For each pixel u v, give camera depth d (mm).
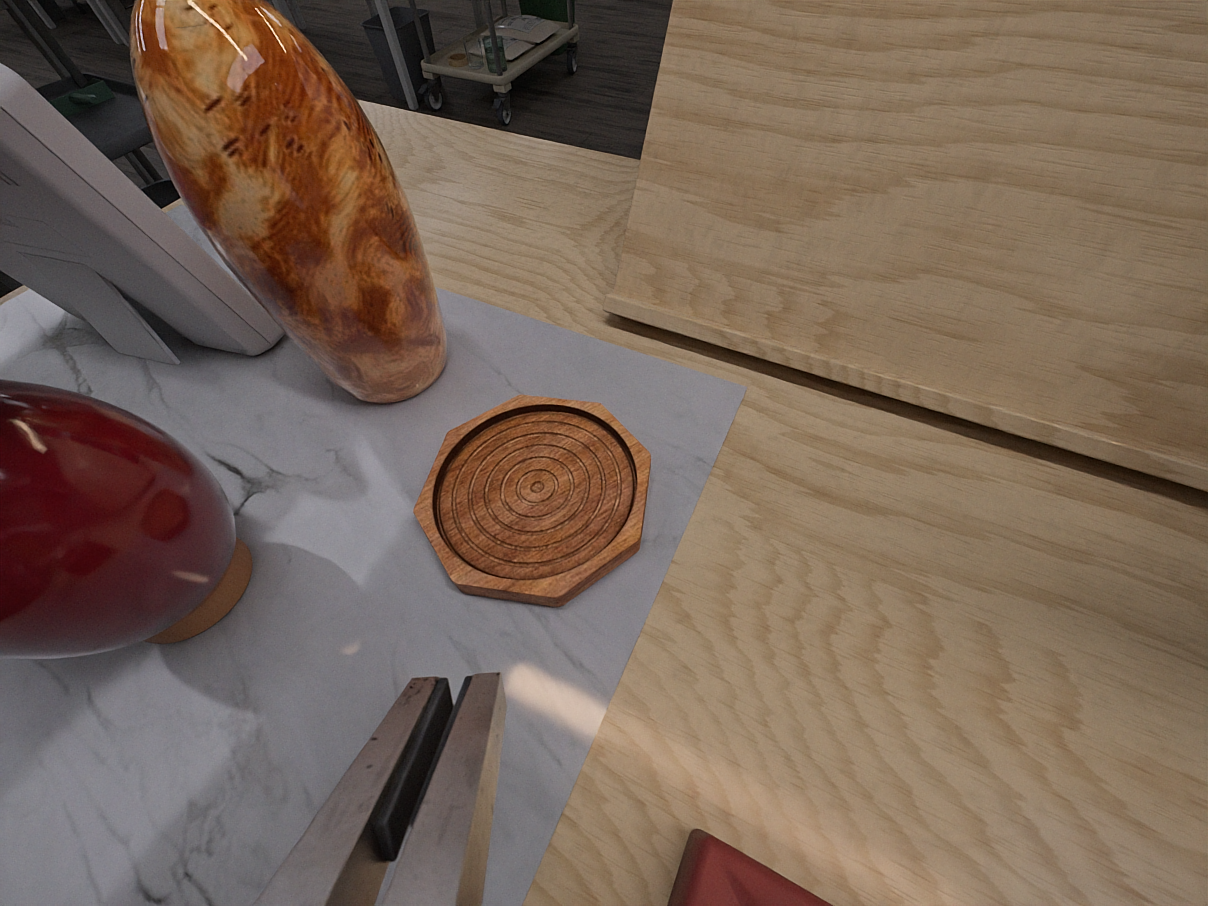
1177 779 169
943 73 212
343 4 3460
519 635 199
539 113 2440
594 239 353
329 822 79
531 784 171
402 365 246
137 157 1531
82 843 165
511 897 155
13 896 158
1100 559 213
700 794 169
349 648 198
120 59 2938
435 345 258
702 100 248
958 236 228
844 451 246
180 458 170
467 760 88
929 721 180
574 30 2554
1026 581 208
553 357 287
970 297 234
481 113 2453
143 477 153
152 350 284
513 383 276
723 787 170
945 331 242
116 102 1330
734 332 268
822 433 253
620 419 260
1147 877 155
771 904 126
